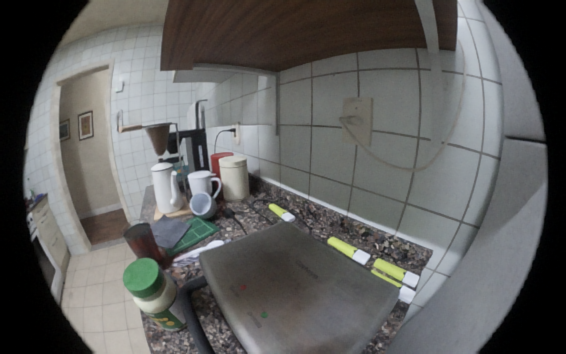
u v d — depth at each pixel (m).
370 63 0.295
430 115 0.231
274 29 0.231
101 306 0.405
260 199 0.666
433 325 0.118
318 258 0.241
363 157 0.376
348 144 0.401
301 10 0.168
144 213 0.502
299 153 0.542
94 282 0.563
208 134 1.311
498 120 0.106
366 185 0.384
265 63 0.428
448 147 0.215
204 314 0.203
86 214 1.395
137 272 0.143
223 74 0.759
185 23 0.158
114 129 1.037
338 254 0.248
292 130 0.543
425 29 0.116
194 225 0.472
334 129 0.422
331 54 0.343
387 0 0.101
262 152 0.708
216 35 0.227
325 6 0.151
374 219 0.380
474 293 0.069
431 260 0.258
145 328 0.126
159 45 1.069
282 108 0.556
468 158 0.182
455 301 0.105
